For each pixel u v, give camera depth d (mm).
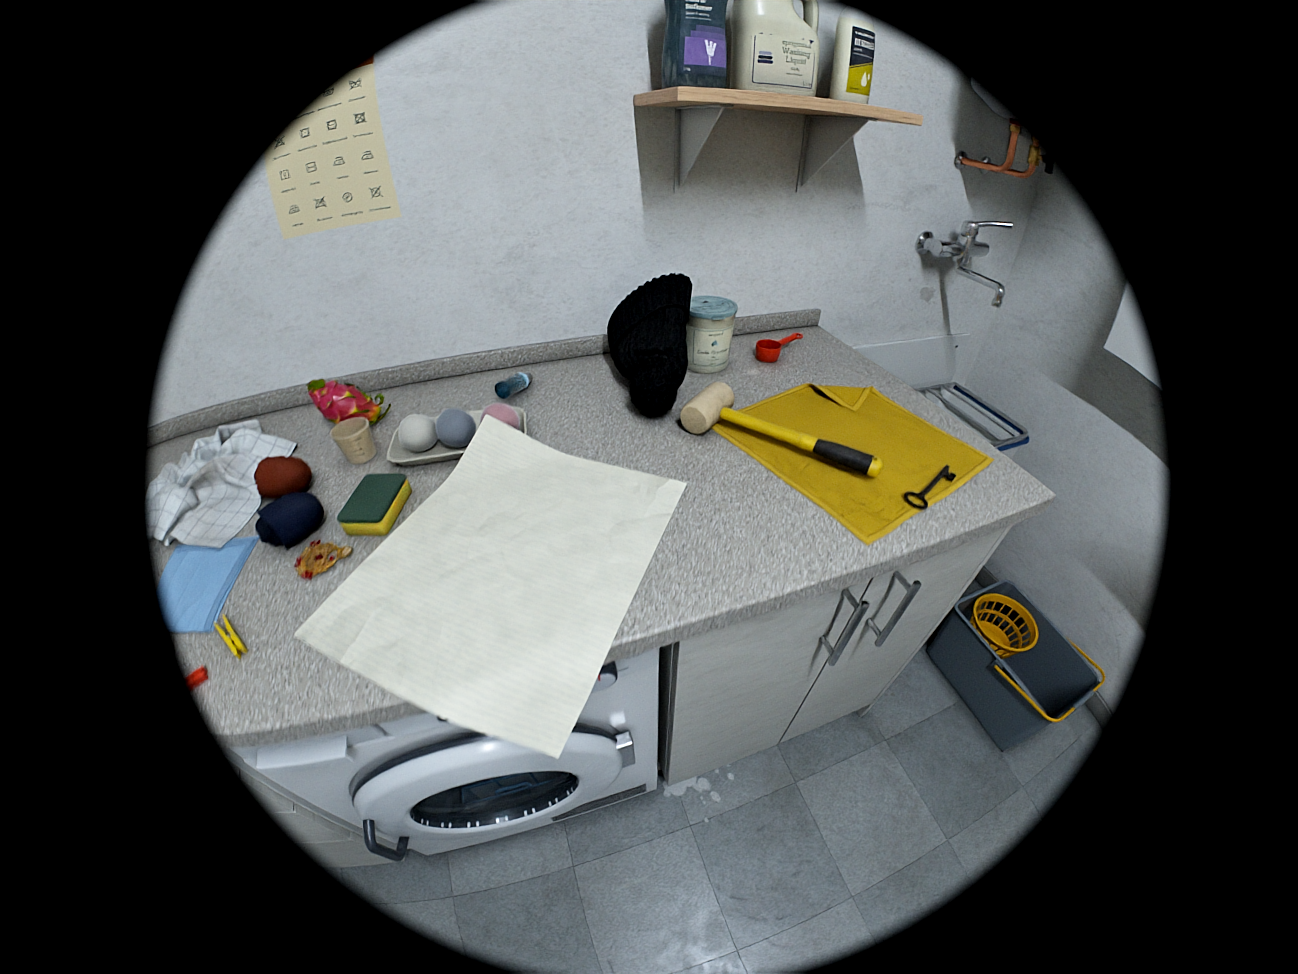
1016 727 1059
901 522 590
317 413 807
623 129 737
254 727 370
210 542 544
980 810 1011
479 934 827
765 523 591
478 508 610
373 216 694
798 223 951
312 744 480
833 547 559
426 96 610
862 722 1223
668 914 886
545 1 567
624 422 775
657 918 880
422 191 699
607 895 916
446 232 753
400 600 494
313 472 670
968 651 1199
